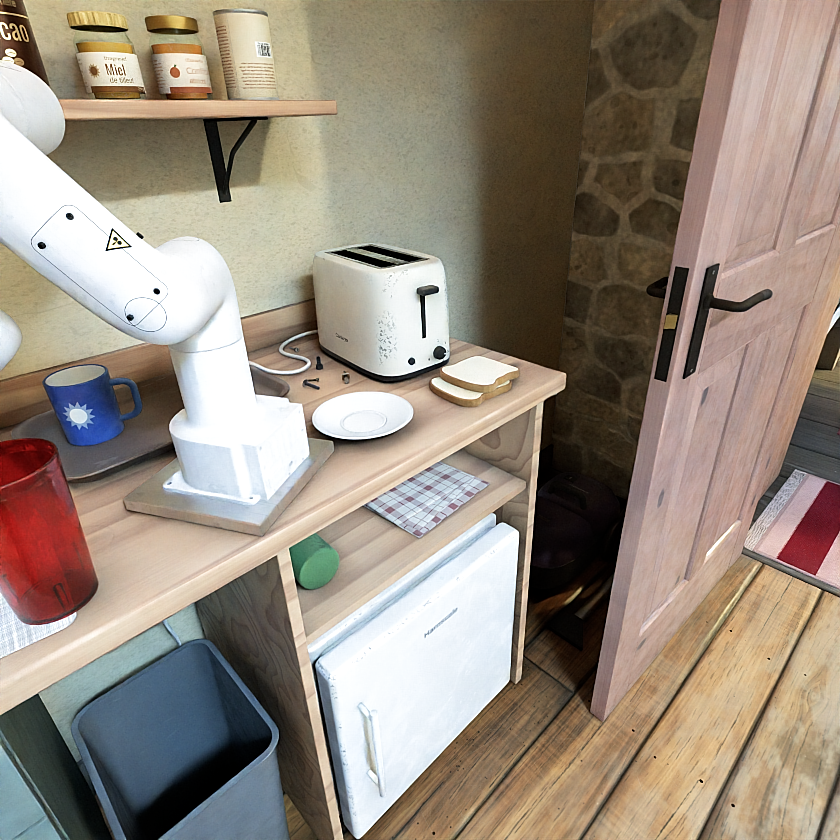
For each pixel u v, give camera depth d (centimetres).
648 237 163.5
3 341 59.5
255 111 78.1
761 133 79.7
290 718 92.0
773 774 118.8
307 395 92.0
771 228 95.2
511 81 139.0
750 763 120.8
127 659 115.2
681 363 87.3
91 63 70.0
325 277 97.8
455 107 129.0
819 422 249.0
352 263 93.0
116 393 90.5
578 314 189.9
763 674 139.4
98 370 80.8
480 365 94.4
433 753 117.0
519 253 164.2
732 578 167.9
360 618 94.2
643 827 110.7
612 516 169.1
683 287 80.6
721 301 82.6
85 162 82.7
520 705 133.8
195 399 61.2
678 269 80.3
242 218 102.0
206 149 93.8
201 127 92.2
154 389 94.3
